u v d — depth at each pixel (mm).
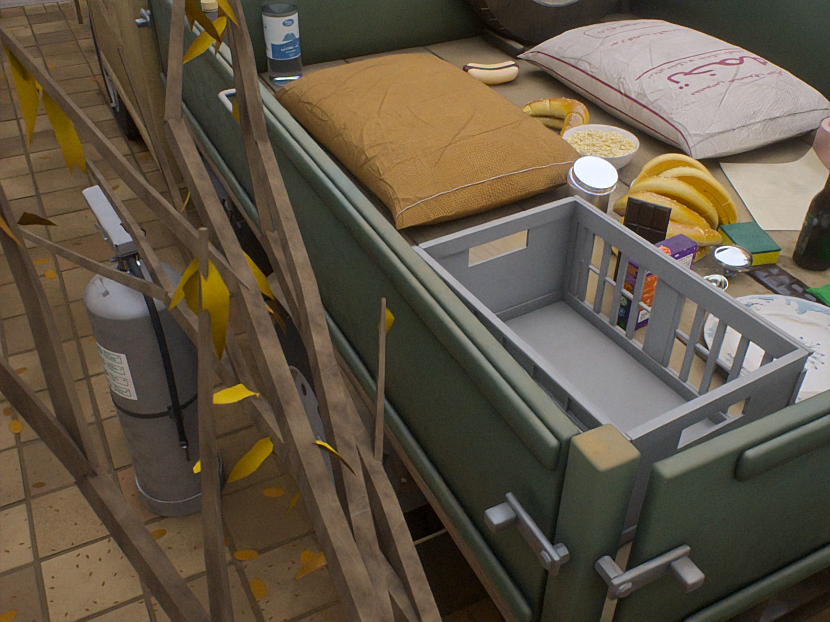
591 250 1274
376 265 1015
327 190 1072
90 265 683
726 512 757
